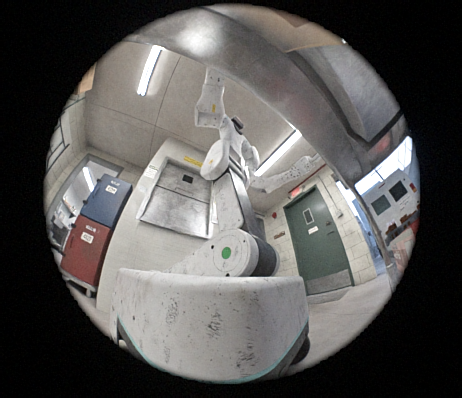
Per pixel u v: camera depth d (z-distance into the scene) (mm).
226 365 64
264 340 96
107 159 1838
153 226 1023
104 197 1035
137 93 1223
